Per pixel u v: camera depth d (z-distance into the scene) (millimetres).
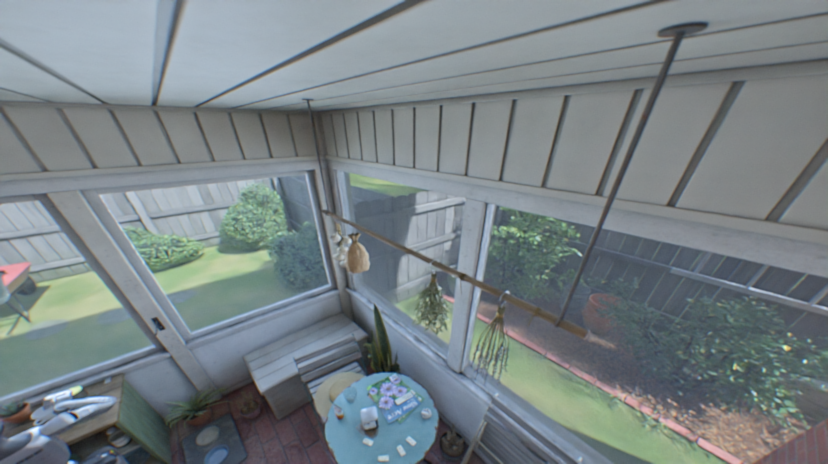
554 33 306
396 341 2187
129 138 1268
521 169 864
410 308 1893
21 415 1390
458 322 1460
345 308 2665
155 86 741
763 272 2076
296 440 1924
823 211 480
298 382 2021
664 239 680
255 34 308
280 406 2001
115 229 1440
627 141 645
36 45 347
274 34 308
